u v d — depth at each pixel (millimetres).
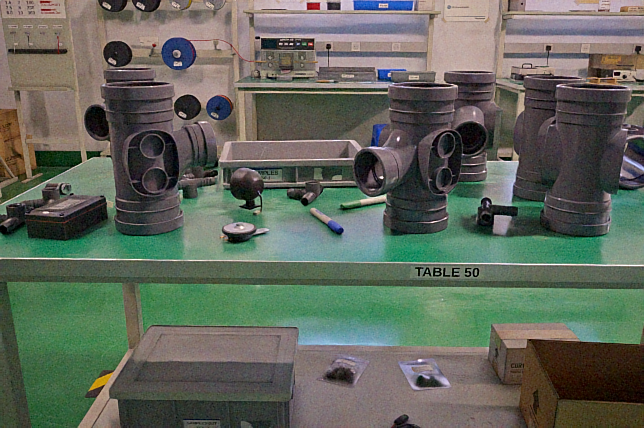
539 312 2466
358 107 4916
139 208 1035
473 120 1340
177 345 1470
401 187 1061
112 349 2156
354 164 1044
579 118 1010
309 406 1514
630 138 1349
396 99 1027
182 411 1301
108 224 1109
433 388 1593
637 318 2420
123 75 1398
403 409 1505
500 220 1149
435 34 4731
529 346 1436
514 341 1608
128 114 985
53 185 1311
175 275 943
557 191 1071
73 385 1934
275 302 2542
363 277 940
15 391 1081
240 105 4192
